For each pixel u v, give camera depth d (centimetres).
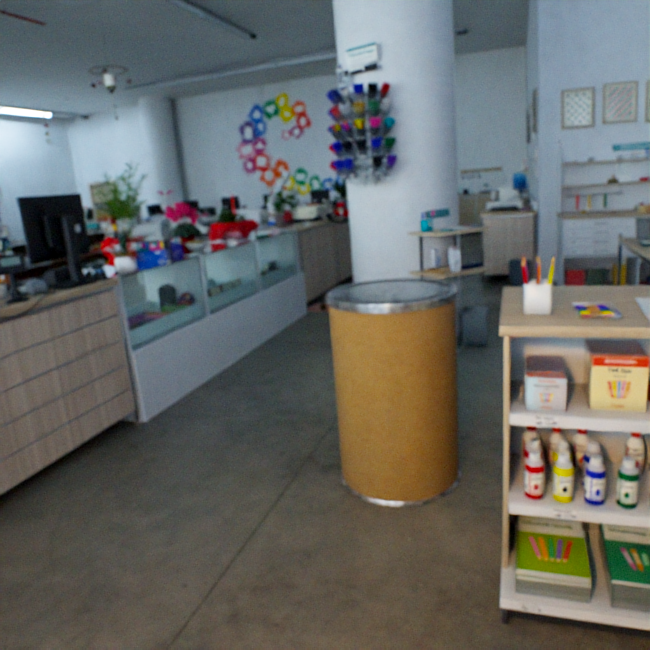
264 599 182.1
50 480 274.0
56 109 1471.8
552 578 155.0
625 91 547.0
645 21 526.1
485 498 229.4
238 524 225.7
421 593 178.9
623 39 536.6
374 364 216.7
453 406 232.1
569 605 153.0
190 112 1487.7
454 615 168.4
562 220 543.6
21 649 166.8
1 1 680.6
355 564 195.8
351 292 238.7
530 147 930.5
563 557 160.6
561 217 541.4
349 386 227.6
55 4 712.7
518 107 1214.7
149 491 256.9
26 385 257.1
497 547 198.1
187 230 453.7
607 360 149.1
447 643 158.1
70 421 283.9
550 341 173.5
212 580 193.2
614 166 567.8
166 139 1456.0
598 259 595.2
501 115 1230.8
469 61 1224.2
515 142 1235.4
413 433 221.7
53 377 272.7
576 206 575.1
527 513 158.1
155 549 213.1
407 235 398.3
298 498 241.5
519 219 657.8
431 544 203.2
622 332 140.3
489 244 677.1
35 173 1530.6
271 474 264.1
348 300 224.1
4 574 203.4
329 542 209.4
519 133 1227.8
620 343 159.1
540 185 598.2
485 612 168.4
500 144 1247.2
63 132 1625.5
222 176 1504.1
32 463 260.1
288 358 444.8
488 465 255.5
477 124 1252.9
